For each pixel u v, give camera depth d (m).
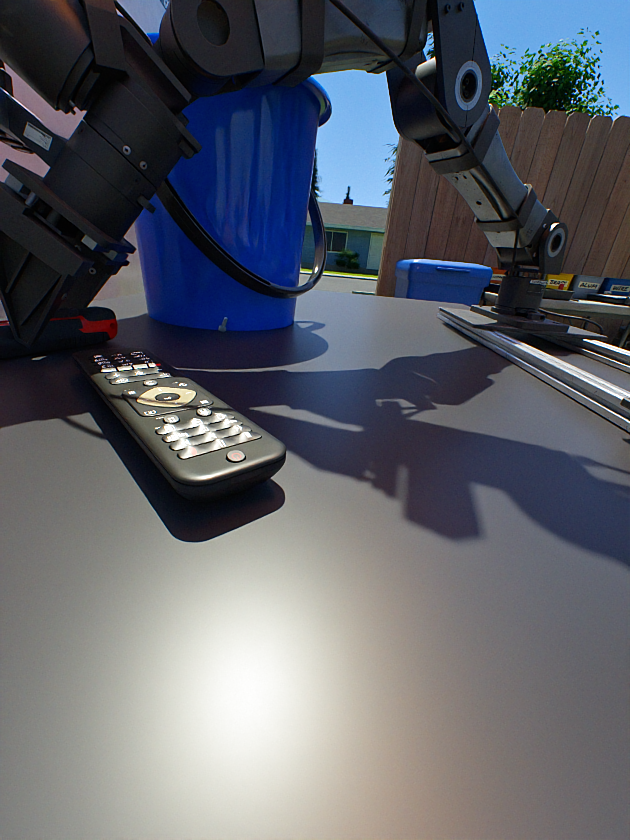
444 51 0.337
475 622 0.112
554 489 0.185
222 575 0.120
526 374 0.393
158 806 0.070
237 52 0.275
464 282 2.081
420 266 2.050
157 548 0.128
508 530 0.153
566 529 0.157
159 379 0.225
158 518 0.142
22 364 0.288
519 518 0.161
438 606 0.116
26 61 0.233
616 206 2.471
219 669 0.093
